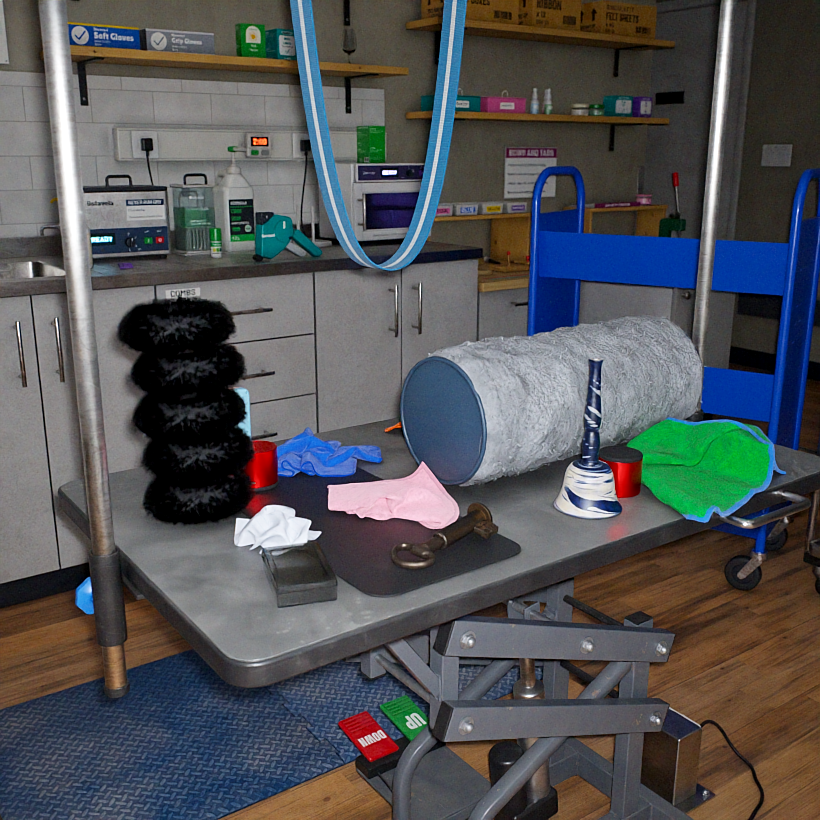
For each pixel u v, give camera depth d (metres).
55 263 2.684
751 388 2.547
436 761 1.744
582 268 2.754
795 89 4.965
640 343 1.393
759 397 2.544
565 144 4.057
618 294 4.083
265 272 2.688
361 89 3.407
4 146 2.757
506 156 3.873
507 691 2.147
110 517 1.036
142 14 2.909
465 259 3.110
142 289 2.509
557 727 1.381
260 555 1.067
